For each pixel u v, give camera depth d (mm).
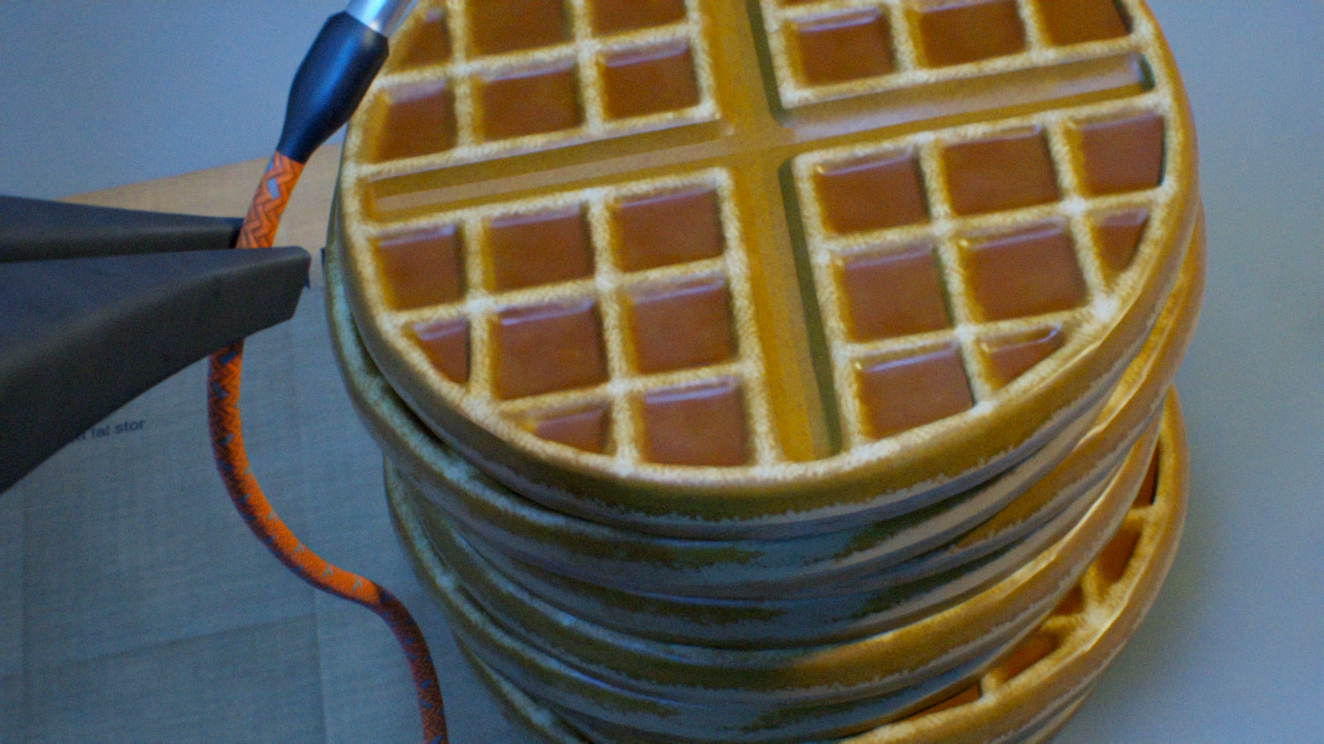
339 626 652
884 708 566
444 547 577
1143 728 613
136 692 648
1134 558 592
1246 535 641
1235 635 625
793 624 536
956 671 568
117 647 656
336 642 649
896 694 564
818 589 525
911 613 540
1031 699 576
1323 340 673
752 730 566
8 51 796
